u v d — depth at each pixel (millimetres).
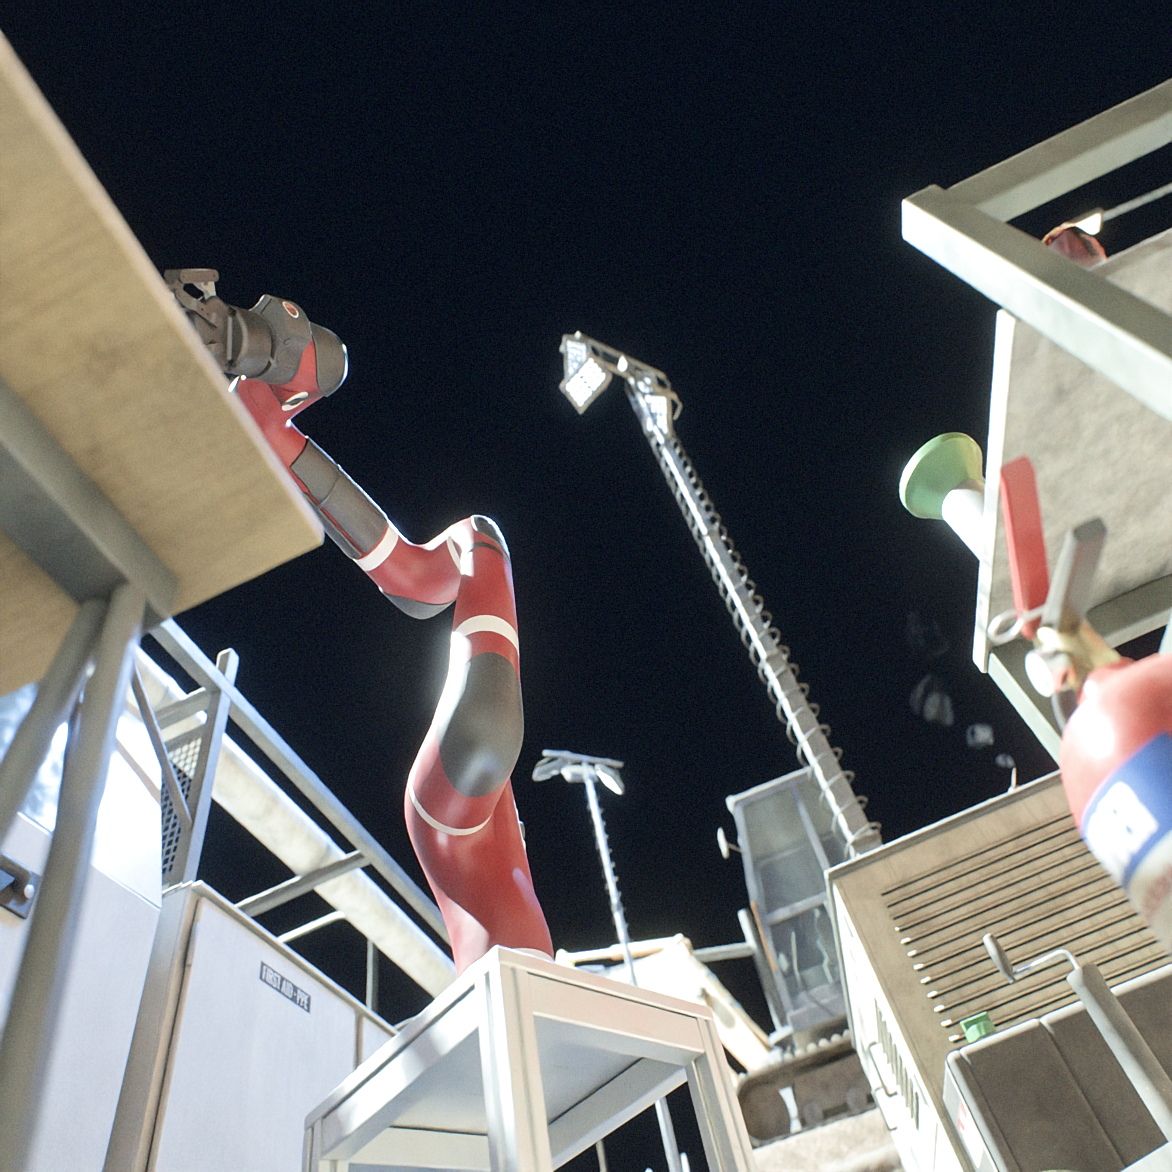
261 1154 1700
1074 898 2152
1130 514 765
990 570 773
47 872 341
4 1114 270
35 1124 277
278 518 538
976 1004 2073
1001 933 2152
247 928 1936
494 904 990
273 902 2998
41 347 439
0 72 364
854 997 2902
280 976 1981
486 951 944
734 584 5774
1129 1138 1550
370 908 3305
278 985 1960
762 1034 6648
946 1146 1964
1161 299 615
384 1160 879
